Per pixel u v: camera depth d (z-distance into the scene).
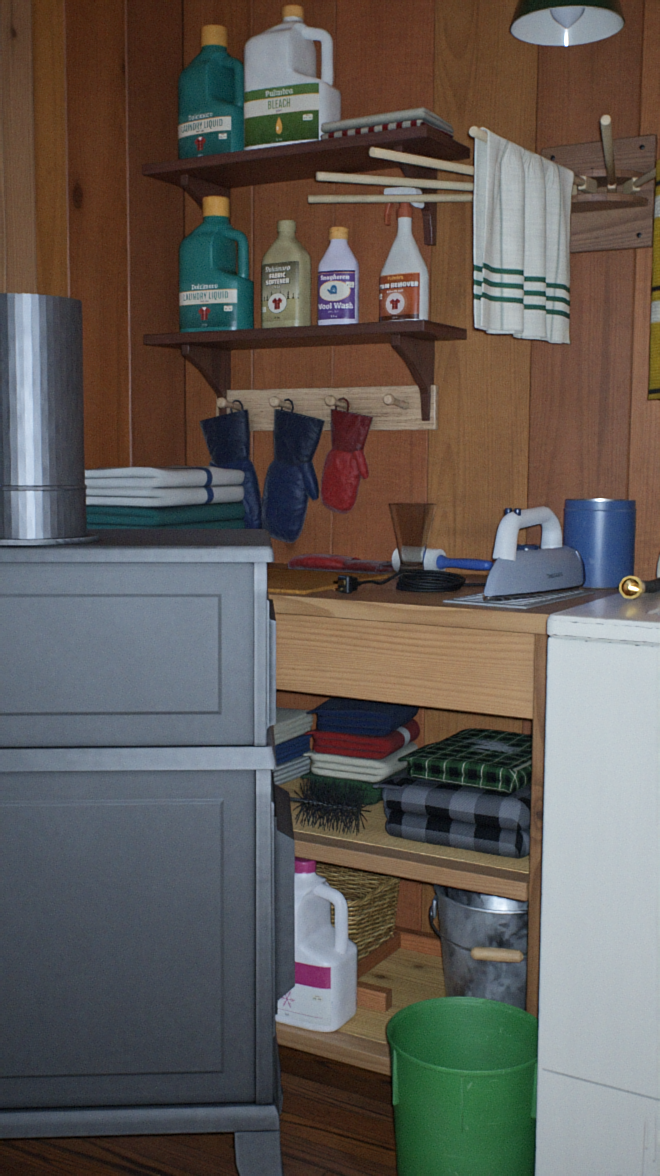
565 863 1.624
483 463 2.495
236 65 2.576
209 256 2.602
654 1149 1.597
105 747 1.657
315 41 2.600
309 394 2.658
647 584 1.788
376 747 2.365
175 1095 1.717
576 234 2.342
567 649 1.597
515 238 1.953
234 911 1.695
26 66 2.332
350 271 2.475
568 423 2.400
